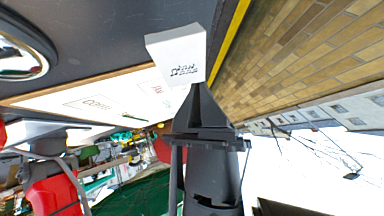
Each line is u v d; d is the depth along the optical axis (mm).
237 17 740
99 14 97
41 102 167
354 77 504
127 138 513
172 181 109
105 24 105
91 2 88
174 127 102
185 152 594
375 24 404
